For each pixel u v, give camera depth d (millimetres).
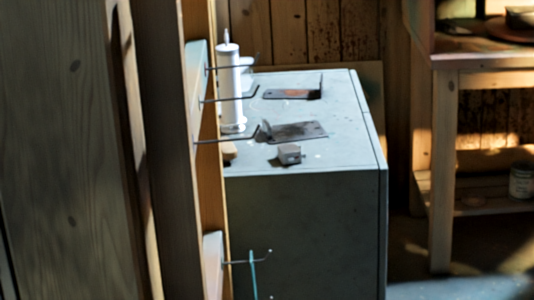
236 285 2033
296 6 3356
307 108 2274
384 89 3496
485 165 3389
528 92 3503
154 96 1121
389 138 3583
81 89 1052
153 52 1097
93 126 1072
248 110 2283
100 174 1098
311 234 1979
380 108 3470
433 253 3142
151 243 1291
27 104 1059
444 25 3039
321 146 2042
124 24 1146
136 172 1190
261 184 1928
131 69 1190
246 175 1919
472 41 2960
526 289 3034
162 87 1116
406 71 3466
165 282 1234
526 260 3219
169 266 1223
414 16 3067
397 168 3638
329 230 1976
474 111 3537
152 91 1118
